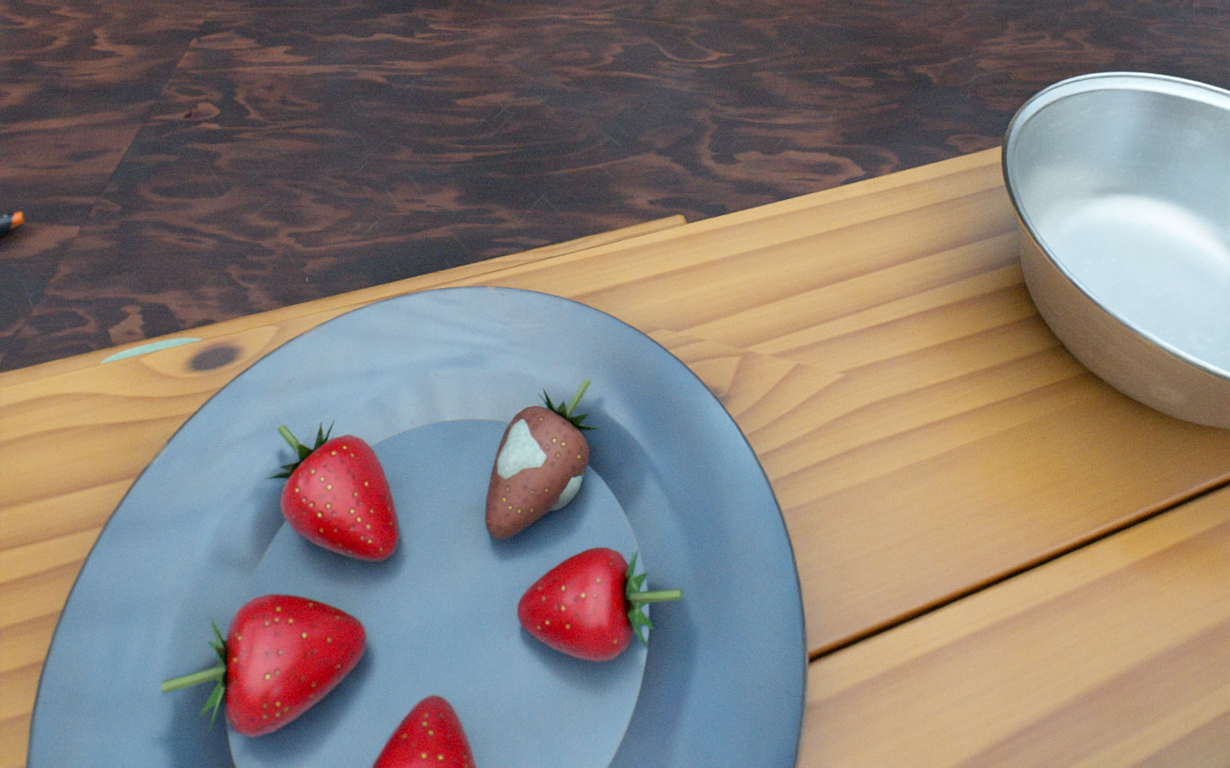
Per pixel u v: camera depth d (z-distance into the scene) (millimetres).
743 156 1455
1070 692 236
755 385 309
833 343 324
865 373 315
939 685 236
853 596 254
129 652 223
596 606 223
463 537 258
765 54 1684
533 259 718
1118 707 233
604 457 278
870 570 260
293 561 251
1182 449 294
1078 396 309
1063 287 290
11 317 1155
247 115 1495
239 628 214
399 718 222
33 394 297
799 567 260
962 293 345
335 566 251
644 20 1763
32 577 250
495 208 1344
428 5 1782
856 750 224
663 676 229
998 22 1798
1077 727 229
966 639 246
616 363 295
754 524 252
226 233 1285
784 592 237
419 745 200
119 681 217
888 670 239
